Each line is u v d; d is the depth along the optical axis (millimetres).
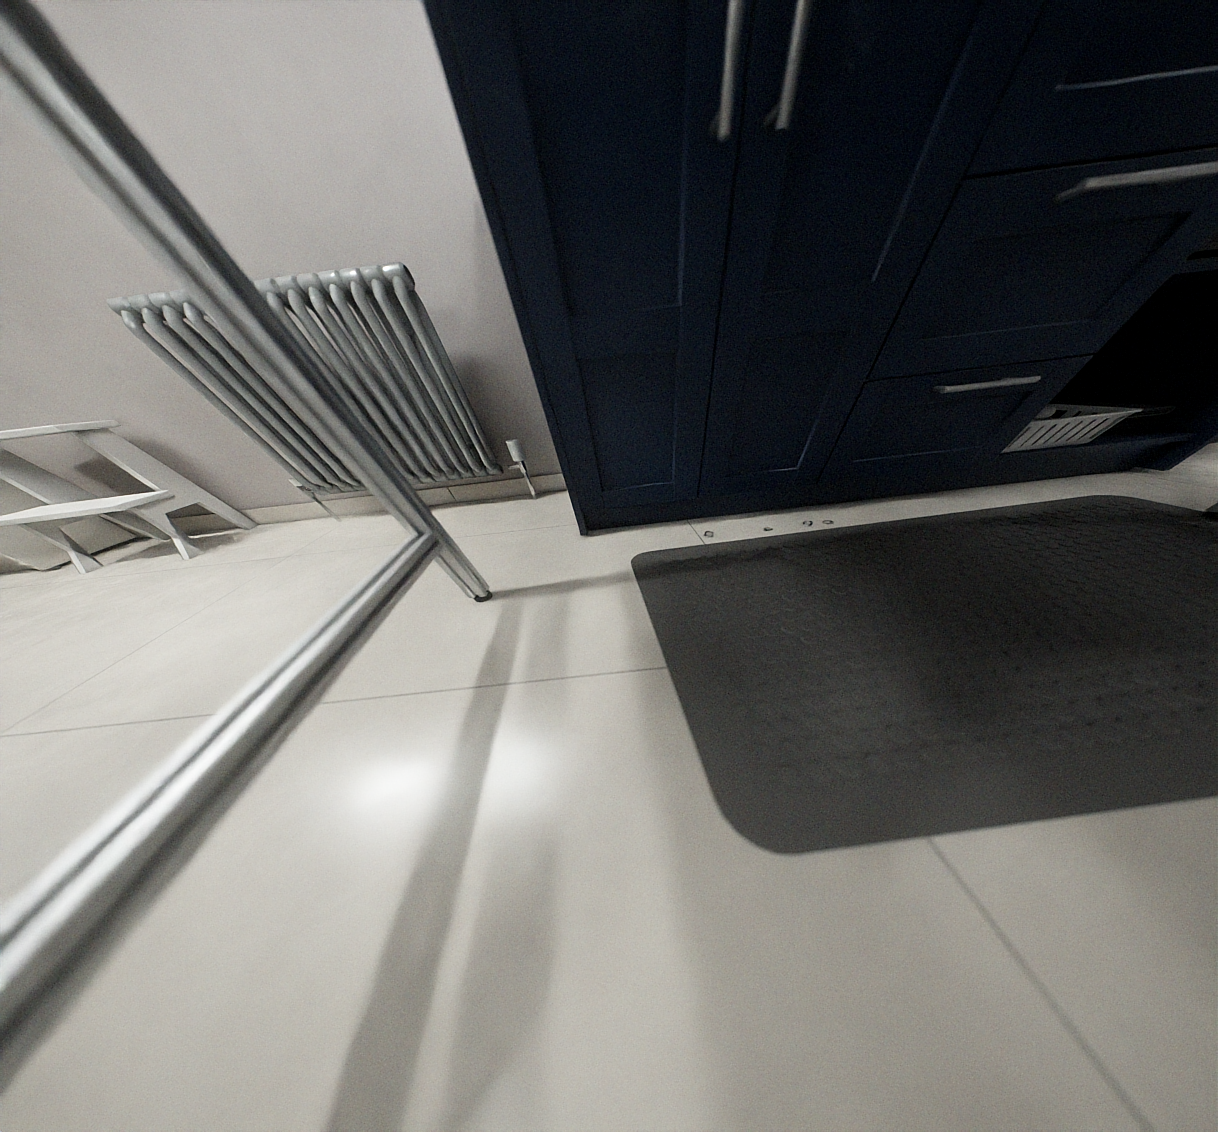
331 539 952
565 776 316
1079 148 348
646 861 255
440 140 545
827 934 214
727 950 212
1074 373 546
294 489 1063
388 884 259
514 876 255
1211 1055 166
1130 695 320
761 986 199
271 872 274
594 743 341
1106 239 414
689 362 486
